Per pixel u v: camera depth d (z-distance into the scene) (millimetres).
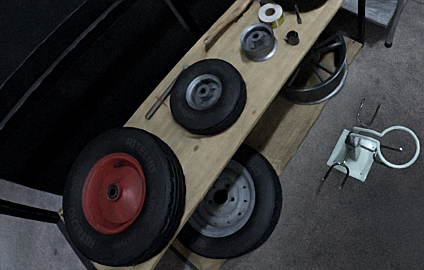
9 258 793
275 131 1372
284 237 1096
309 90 1403
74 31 658
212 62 891
